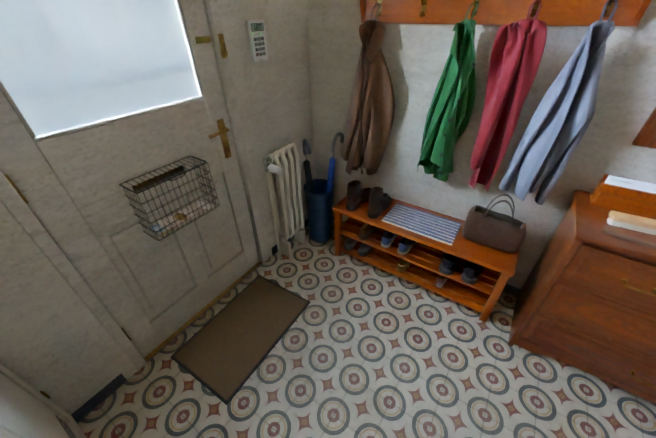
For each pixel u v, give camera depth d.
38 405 1.071
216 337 1.714
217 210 1.718
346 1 1.611
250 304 1.900
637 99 1.187
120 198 1.247
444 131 1.507
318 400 1.441
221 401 1.443
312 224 2.300
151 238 1.429
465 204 1.815
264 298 1.937
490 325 1.764
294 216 2.149
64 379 1.269
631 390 1.396
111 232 1.273
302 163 2.220
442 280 1.851
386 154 1.948
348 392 1.469
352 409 1.407
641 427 1.341
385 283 2.037
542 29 1.159
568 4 1.148
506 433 1.325
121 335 1.421
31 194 1.006
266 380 1.520
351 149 1.891
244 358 1.610
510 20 1.263
